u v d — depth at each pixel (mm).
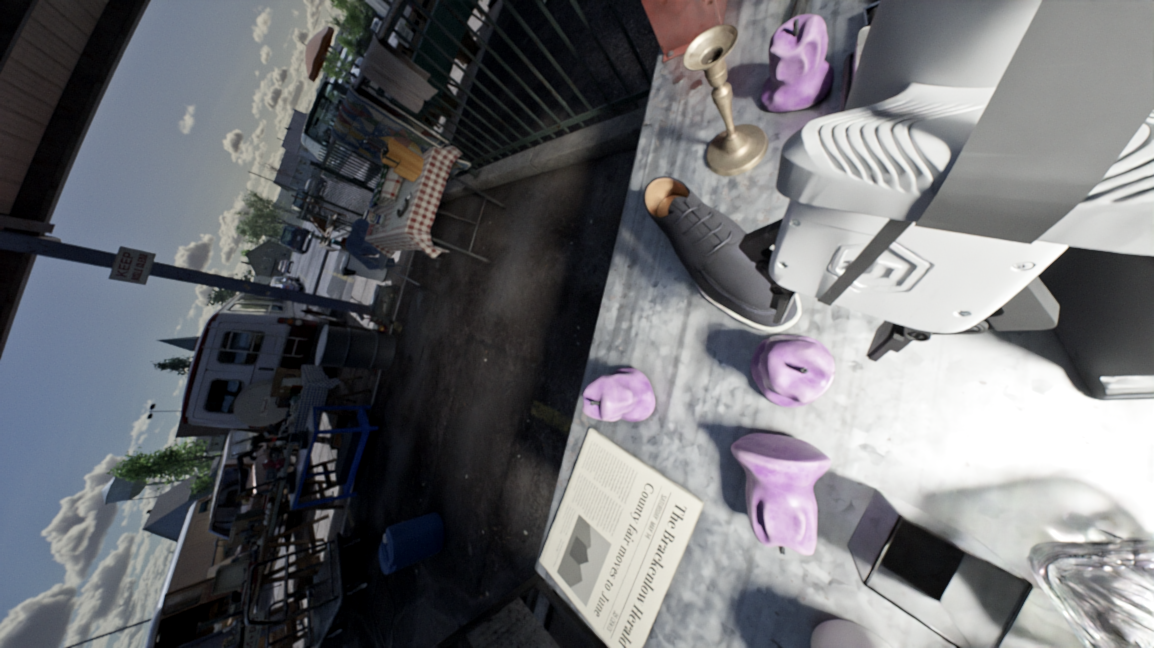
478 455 1873
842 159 73
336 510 3594
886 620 241
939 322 126
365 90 1519
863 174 71
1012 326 120
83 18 3154
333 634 2563
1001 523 213
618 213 1571
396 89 1385
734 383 385
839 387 310
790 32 332
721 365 401
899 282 126
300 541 3538
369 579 2474
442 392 2352
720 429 382
